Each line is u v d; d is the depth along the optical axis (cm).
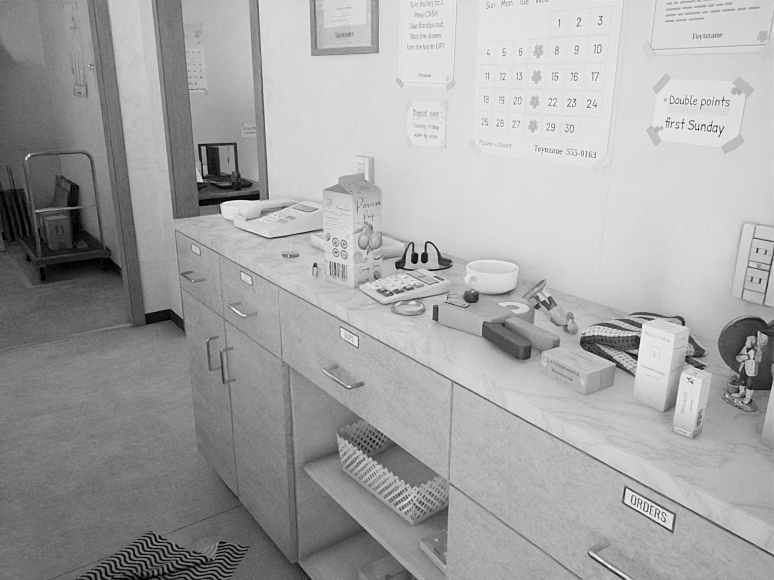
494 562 102.3
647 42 109.9
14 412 268.4
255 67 227.4
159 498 214.3
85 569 183.3
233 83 439.0
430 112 158.2
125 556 188.2
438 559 130.1
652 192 114.5
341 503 151.4
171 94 310.4
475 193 150.9
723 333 91.9
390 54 167.0
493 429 96.7
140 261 353.3
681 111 107.4
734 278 103.2
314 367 141.2
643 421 84.3
